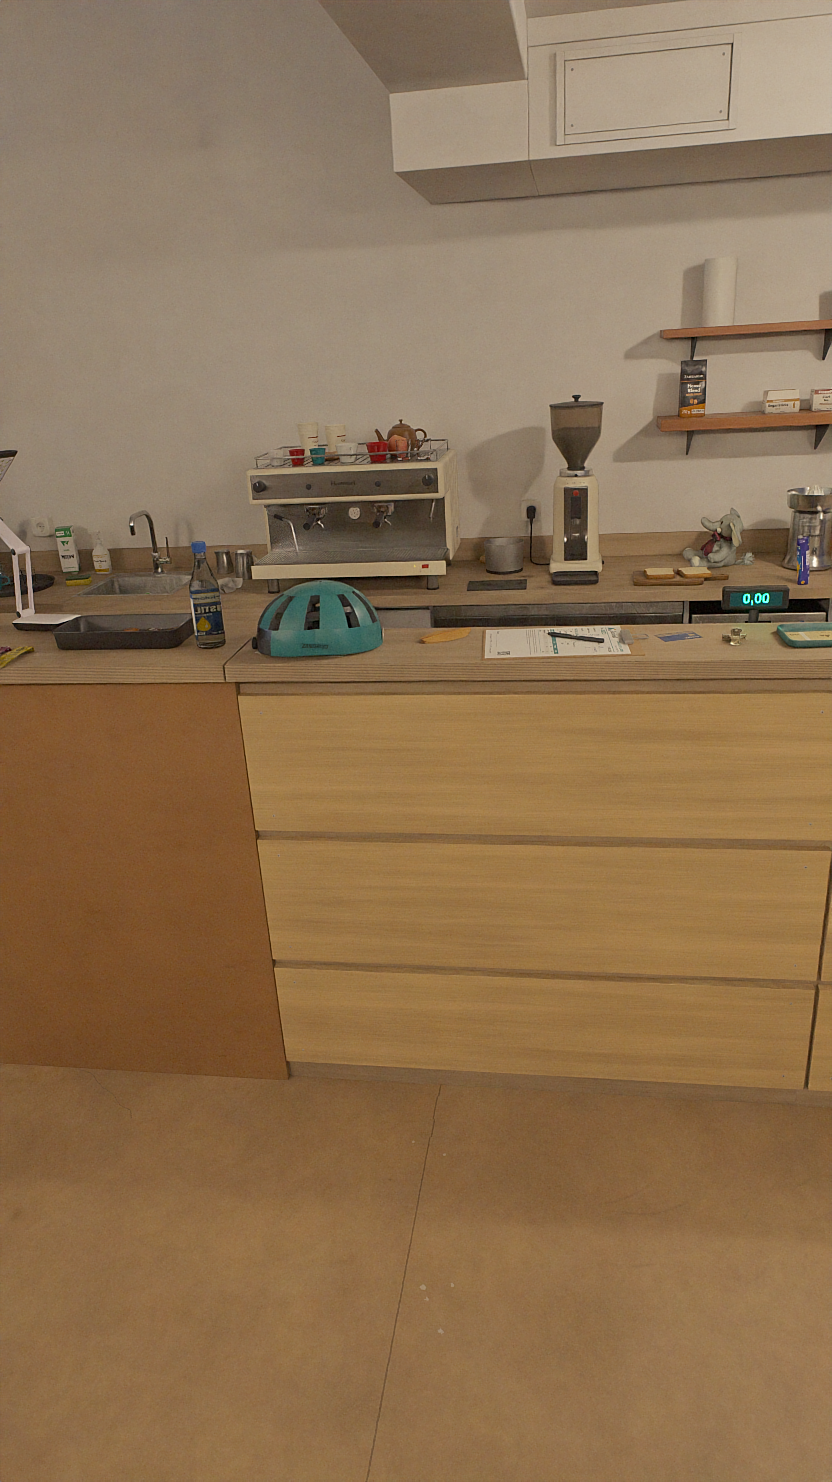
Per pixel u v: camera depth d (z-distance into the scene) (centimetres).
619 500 402.4
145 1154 241.4
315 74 360.3
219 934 247.5
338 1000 249.3
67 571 436.3
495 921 233.4
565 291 375.7
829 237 356.2
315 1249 213.1
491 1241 212.4
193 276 393.4
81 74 371.6
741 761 209.0
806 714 203.0
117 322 404.6
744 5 266.4
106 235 392.3
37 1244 218.5
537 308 379.4
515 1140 238.7
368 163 368.9
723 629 215.2
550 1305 197.6
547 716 211.6
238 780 229.6
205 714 224.2
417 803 224.3
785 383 376.7
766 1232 210.5
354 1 208.9
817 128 275.9
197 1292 205.0
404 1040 251.1
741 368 377.0
